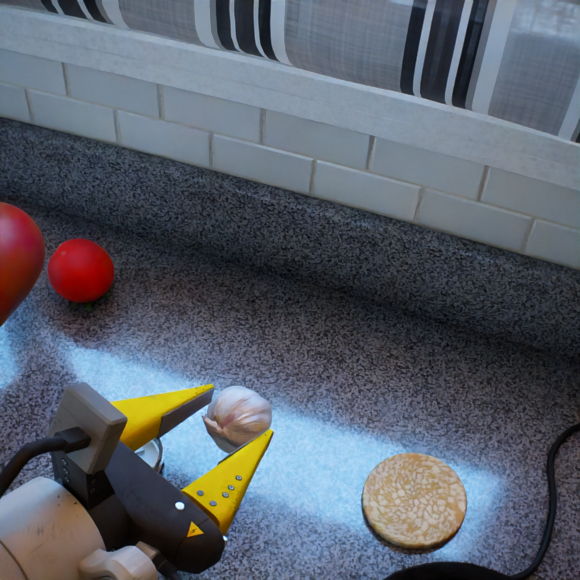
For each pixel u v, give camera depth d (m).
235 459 0.569
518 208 0.728
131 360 0.789
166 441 0.734
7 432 0.731
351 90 0.693
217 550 0.510
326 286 0.855
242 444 0.604
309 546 0.676
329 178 0.777
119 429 0.447
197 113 0.772
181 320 0.823
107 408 0.447
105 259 0.799
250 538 0.679
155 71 0.746
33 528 0.453
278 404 0.765
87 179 0.858
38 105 0.832
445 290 0.802
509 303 0.786
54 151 0.844
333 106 0.711
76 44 0.752
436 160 0.721
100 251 0.797
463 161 0.712
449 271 0.783
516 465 0.733
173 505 0.512
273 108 0.734
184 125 0.791
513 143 0.676
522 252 0.765
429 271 0.791
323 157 0.761
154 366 0.786
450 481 0.709
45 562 0.448
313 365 0.795
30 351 0.789
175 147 0.813
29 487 0.482
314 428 0.750
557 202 0.709
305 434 0.746
